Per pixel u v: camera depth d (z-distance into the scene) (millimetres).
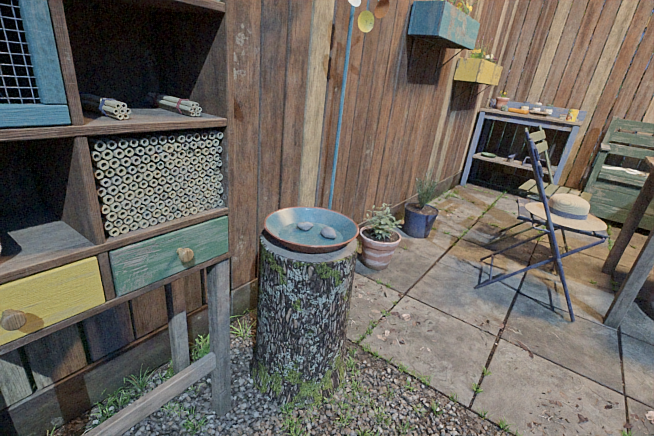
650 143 3020
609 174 2902
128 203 608
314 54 1305
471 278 1952
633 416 1204
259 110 1186
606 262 2164
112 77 722
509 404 1196
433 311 1635
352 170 1820
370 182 2040
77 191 553
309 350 1031
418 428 1080
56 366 903
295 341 1014
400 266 1991
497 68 2839
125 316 1020
